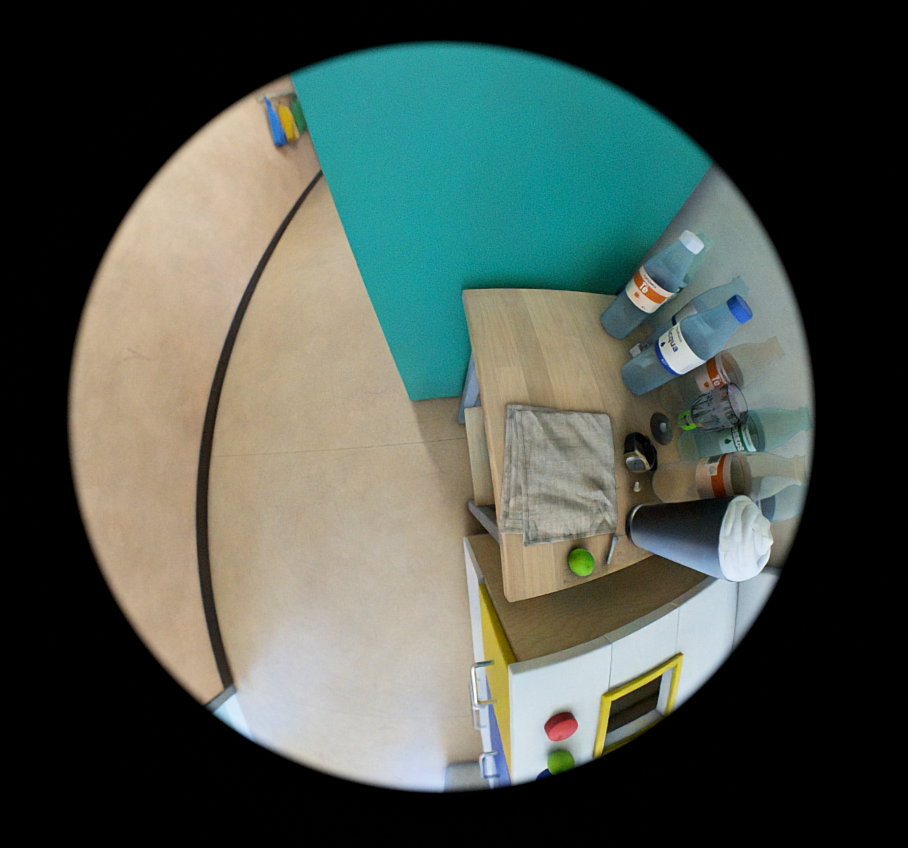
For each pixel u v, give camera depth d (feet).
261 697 1.911
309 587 2.733
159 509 2.055
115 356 1.482
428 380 2.766
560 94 0.337
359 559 2.897
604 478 0.877
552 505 0.856
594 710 0.411
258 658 2.219
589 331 1.128
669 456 0.907
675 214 0.688
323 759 1.484
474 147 0.581
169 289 2.266
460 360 2.365
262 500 3.123
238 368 3.894
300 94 0.291
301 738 1.649
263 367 3.870
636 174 0.565
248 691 1.916
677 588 0.661
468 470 3.275
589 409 0.991
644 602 0.686
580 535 0.819
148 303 1.913
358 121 0.439
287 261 4.905
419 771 1.512
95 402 1.209
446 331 1.858
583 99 0.333
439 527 3.042
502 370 1.052
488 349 1.087
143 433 1.977
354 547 2.949
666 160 0.444
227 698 1.615
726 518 0.359
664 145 0.385
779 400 0.443
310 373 3.789
